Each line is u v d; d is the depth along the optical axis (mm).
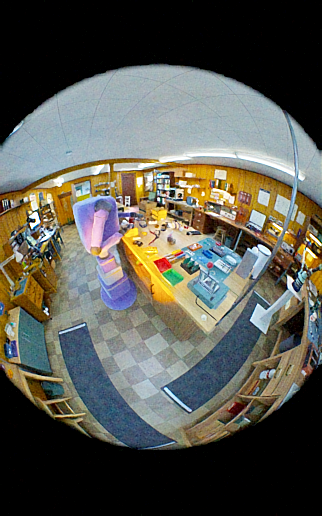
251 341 904
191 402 410
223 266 839
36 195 1714
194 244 1114
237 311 1358
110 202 776
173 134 885
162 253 1023
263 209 1822
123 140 1015
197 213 3074
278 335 714
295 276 1214
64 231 3820
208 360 859
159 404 422
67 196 3822
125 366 825
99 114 259
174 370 809
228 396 344
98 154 1409
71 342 900
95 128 472
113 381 629
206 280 699
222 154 1180
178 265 900
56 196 3407
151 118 491
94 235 683
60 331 968
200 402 385
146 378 722
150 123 596
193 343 1078
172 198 3885
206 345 1032
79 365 673
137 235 1295
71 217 4554
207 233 3438
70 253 2505
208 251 1021
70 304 1384
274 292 1483
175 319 877
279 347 521
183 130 733
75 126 282
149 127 693
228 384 505
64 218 4308
